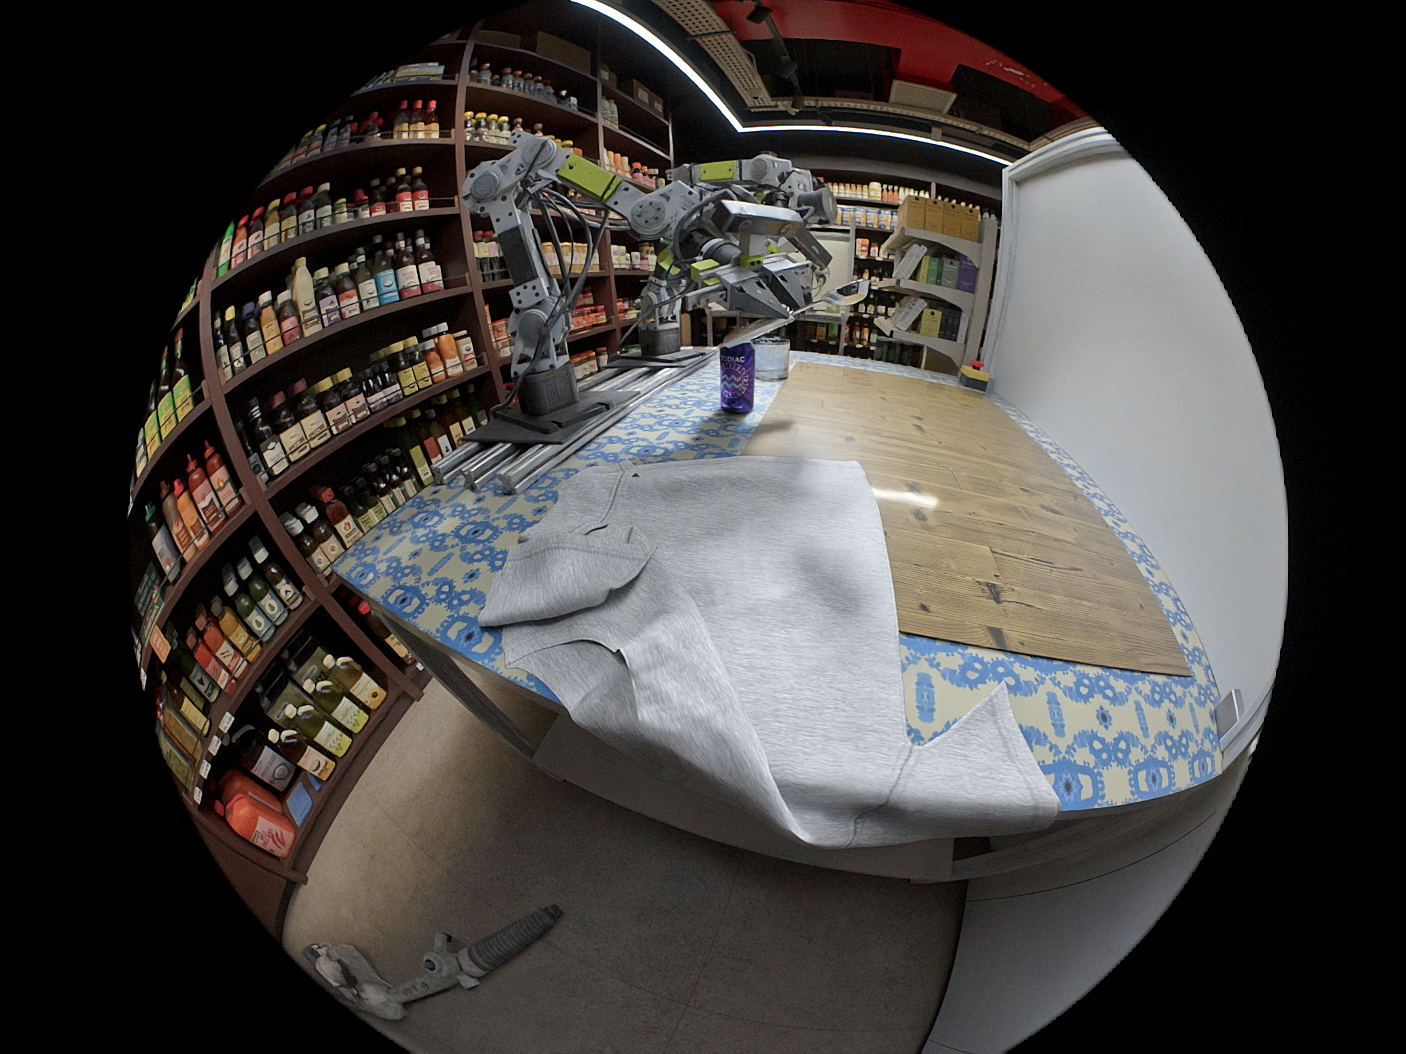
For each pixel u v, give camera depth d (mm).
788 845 579
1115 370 335
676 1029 369
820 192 396
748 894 650
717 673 203
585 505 361
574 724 797
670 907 629
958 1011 230
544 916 527
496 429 507
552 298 435
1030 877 359
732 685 199
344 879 478
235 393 367
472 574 301
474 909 557
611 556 279
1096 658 190
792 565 290
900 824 160
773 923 588
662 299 722
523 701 1073
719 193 304
